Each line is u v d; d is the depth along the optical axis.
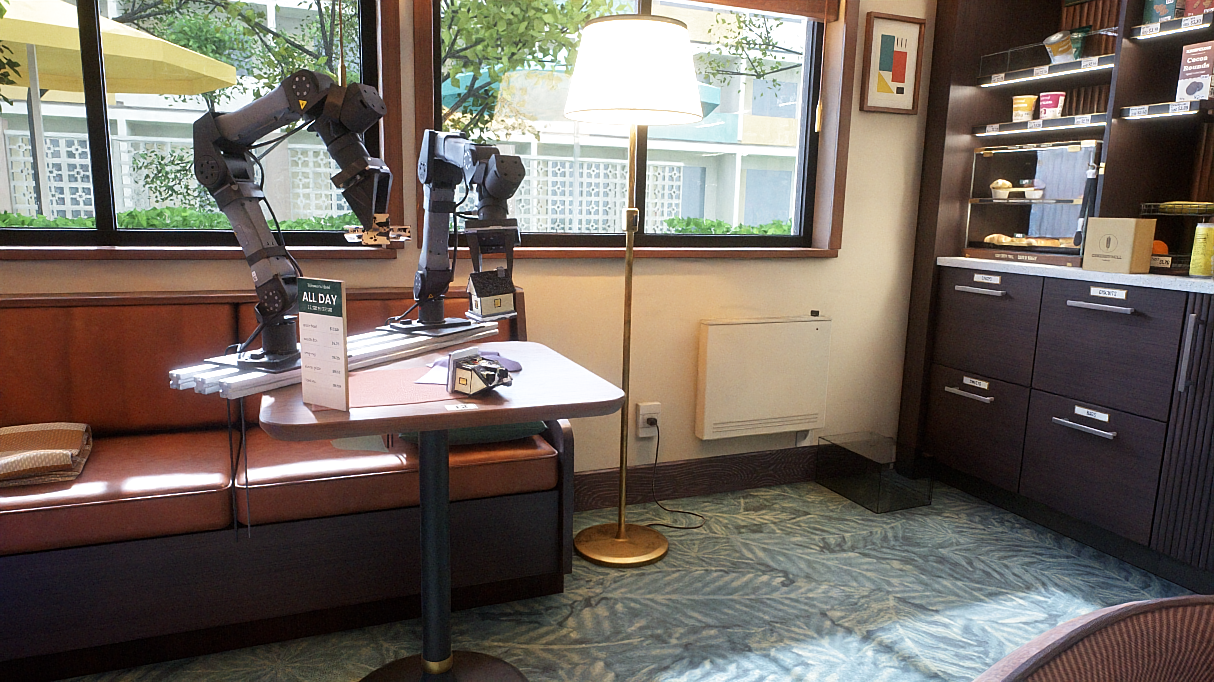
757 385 2.880
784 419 2.953
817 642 1.971
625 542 2.459
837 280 3.046
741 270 2.874
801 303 3.000
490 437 2.030
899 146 3.049
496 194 1.487
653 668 1.843
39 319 1.951
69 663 1.746
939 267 3.048
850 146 2.962
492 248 1.512
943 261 3.003
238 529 1.791
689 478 2.923
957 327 2.979
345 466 1.871
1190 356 2.210
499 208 1.502
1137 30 2.396
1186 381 2.203
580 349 2.684
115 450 1.936
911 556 2.476
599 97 2.094
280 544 1.832
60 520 1.637
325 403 1.276
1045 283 2.624
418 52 2.310
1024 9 2.990
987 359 2.857
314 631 1.943
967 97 2.958
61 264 2.076
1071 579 2.346
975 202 2.986
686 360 2.850
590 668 1.837
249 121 1.398
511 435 2.044
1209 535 2.185
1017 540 2.617
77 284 2.097
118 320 2.022
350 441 2.058
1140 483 2.357
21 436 1.823
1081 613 2.147
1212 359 2.158
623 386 2.395
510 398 1.365
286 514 1.810
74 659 1.748
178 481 1.746
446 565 1.608
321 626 1.948
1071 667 0.582
